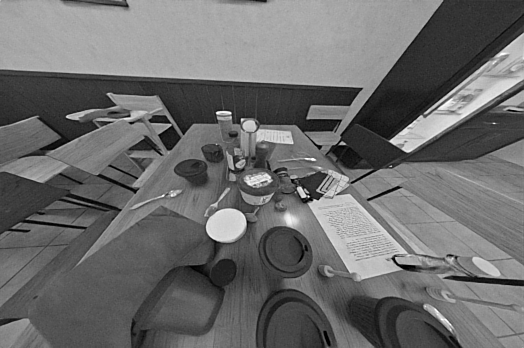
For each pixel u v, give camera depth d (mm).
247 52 983
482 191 427
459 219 471
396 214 1138
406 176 1579
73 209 1027
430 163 1849
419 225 1064
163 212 342
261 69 1079
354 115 1516
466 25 742
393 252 293
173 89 1156
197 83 1120
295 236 221
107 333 188
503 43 643
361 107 1420
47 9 763
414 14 874
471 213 448
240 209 363
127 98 1075
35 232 881
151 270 246
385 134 1186
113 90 1132
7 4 740
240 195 402
